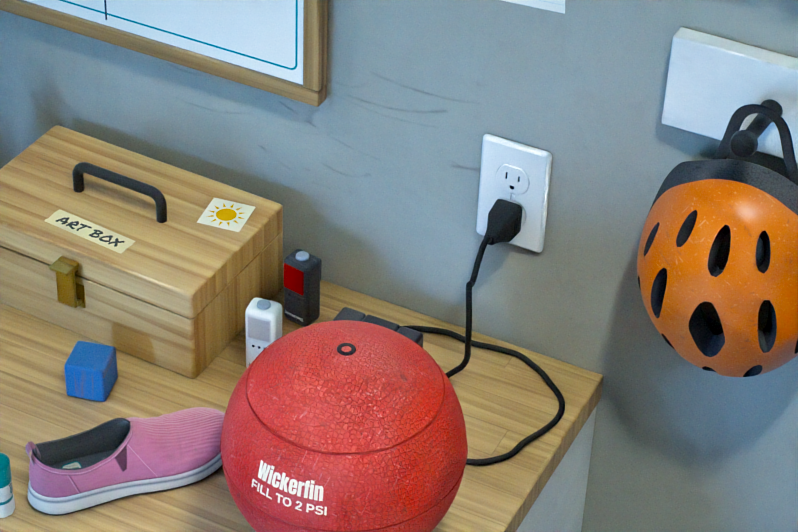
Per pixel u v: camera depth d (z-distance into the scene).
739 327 1.738
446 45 1.877
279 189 2.074
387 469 1.642
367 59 1.929
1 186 2.043
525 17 1.820
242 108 2.037
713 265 1.730
